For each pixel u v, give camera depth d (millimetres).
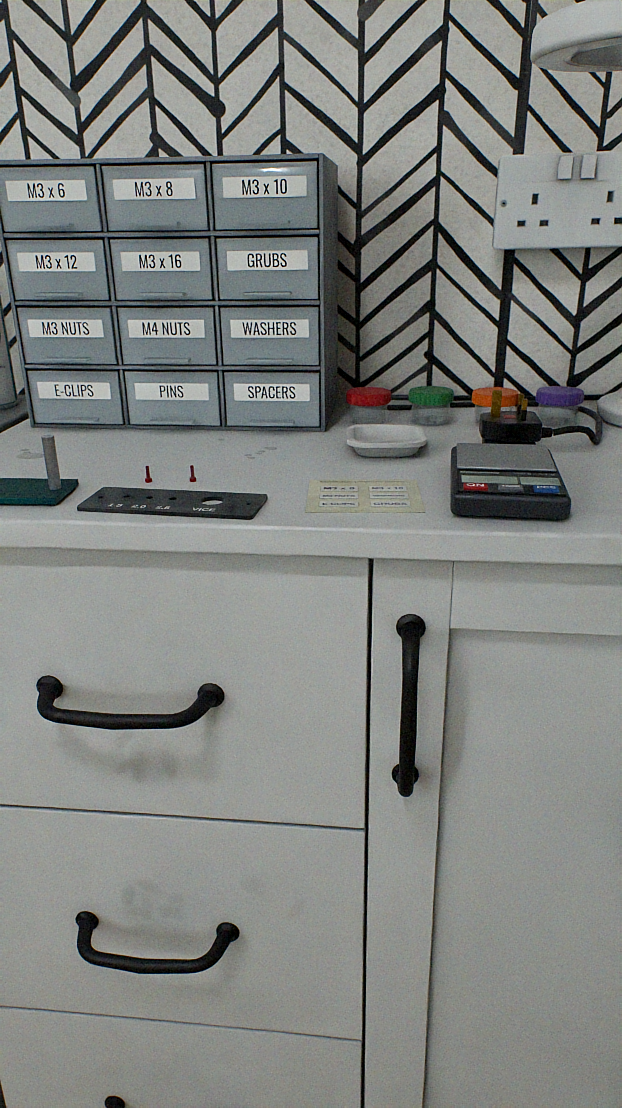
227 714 603
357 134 818
